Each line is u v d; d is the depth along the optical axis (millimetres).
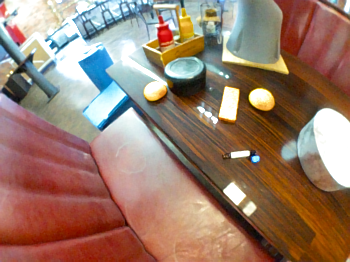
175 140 335
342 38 298
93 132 1401
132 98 428
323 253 150
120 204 572
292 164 262
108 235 365
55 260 154
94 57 1044
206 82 409
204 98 380
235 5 3258
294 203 225
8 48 779
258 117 329
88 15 3240
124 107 1139
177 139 335
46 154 362
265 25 295
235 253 420
